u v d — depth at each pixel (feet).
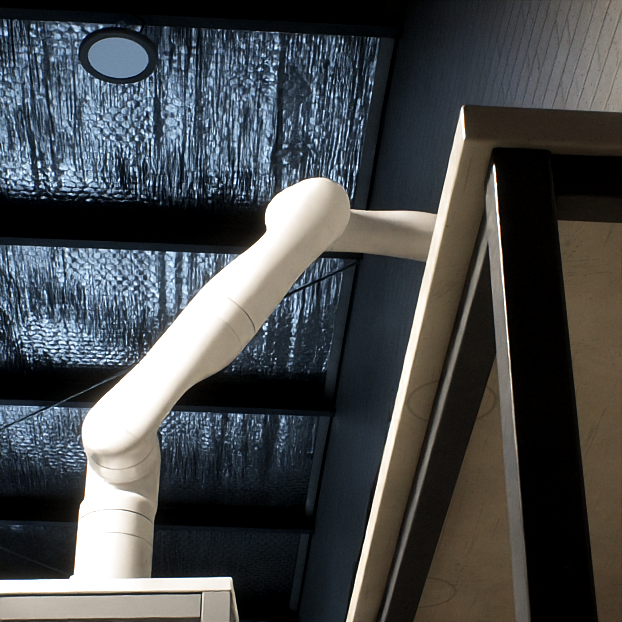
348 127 26.204
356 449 28.475
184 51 24.661
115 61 23.072
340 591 30.614
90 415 6.734
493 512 5.157
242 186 27.565
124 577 6.379
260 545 39.928
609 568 5.501
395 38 24.085
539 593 3.080
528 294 3.448
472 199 3.824
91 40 22.711
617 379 4.493
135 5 23.757
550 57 13.002
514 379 3.332
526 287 3.458
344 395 31.416
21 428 34.774
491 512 5.157
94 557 6.422
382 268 25.282
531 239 3.527
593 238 3.952
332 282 30.035
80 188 27.664
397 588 5.354
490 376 4.479
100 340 31.782
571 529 3.157
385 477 4.976
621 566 5.489
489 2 16.087
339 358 32.140
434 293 4.146
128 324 31.295
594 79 11.443
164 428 34.836
